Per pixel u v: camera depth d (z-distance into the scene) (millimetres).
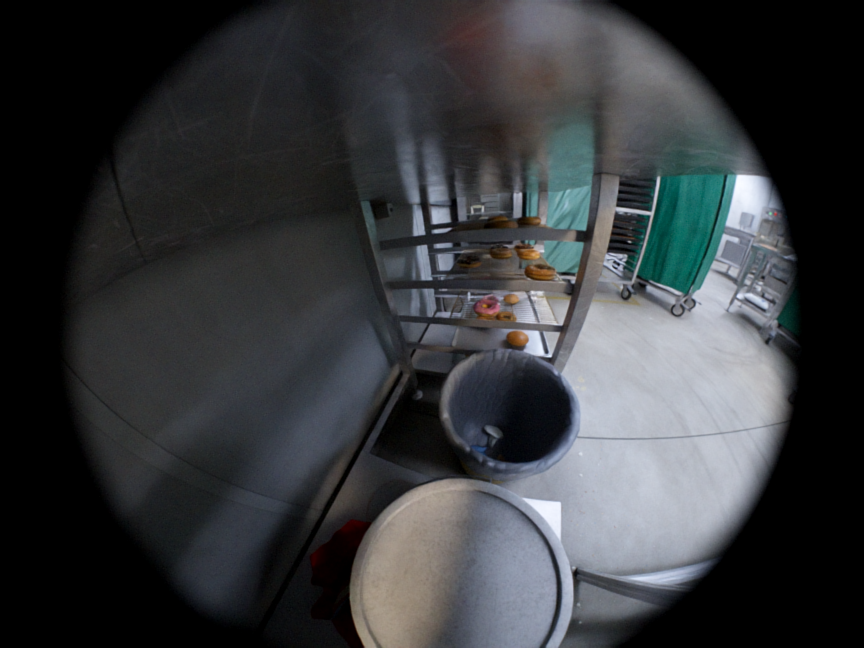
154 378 121
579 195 1008
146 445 91
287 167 104
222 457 199
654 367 681
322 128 72
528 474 248
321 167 130
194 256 169
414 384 805
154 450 100
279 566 217
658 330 883
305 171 126
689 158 60
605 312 1181
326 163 125
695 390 476
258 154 70
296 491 333
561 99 56
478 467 305
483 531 164
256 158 73
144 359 110
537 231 343
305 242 367
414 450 658
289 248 332
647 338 859
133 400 89
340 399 511
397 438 710
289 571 234
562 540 308
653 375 648
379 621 79
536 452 409
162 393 129
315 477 397
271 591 163
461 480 221
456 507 196
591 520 323
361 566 133
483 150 159
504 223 388
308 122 62
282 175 115
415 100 66
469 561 136
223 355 225
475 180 352
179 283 154
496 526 166
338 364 503
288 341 352
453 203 1635
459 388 492
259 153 69
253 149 63
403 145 127
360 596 102
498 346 636
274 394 318
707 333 691
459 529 171
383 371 741
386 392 770
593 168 192
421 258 1041
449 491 216
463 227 646
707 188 414
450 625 74
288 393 350
